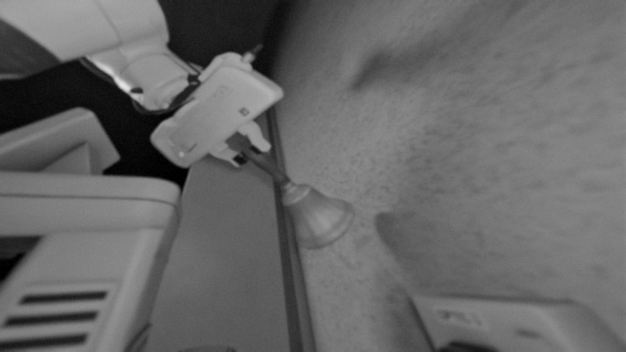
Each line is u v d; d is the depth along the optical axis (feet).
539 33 0.505
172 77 0.692
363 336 0.737
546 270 0.409
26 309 0.366
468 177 0.566
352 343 0.771
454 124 0.632
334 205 0.701
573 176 0.407
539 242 0.426
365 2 1.277
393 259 0.705
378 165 0.866
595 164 0.388
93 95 7.329
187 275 1.039
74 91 7.142
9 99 7.340
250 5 5.054
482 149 0.553
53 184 0.528
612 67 0.397
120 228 0.502
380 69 1.000
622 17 0.401
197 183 1.488
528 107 0.491
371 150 0.923
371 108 0.991
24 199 0.486
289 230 1.371
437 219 0.611
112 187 0.554
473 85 0.610
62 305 0.379
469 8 0.677
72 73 6.519
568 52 0.454
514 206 0.472
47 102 7.532
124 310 0.401
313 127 1.511
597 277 0.358
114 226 0.499
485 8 0.632
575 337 0.312
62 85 6.903
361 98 1.080
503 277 0.460
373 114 0.968
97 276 0.428
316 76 1.690
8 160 0.630
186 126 0.795
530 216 0.446
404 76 0.855
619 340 0.325
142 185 0.577
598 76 0.409
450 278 0.547
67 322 0.367
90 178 0.568
